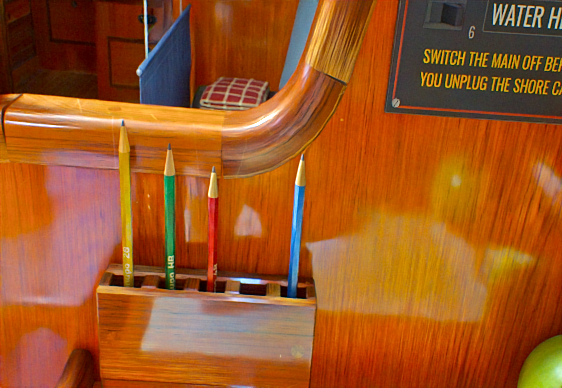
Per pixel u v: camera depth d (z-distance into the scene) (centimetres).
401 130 40.1
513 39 37.6
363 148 40.6
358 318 45.6
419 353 46.7
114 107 41.0
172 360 42.7
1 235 43.2
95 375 47.7
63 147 39.5
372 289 44.7
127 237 40.4
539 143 40.4
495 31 37.4
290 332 41.8
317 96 38.1
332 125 40.0
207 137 39.2
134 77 370.6
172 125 39.4
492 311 45.2
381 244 43.3
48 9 409.9
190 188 41.8
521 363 46.9
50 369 47.5
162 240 43.3
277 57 265.8
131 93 375.6
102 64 369.2
